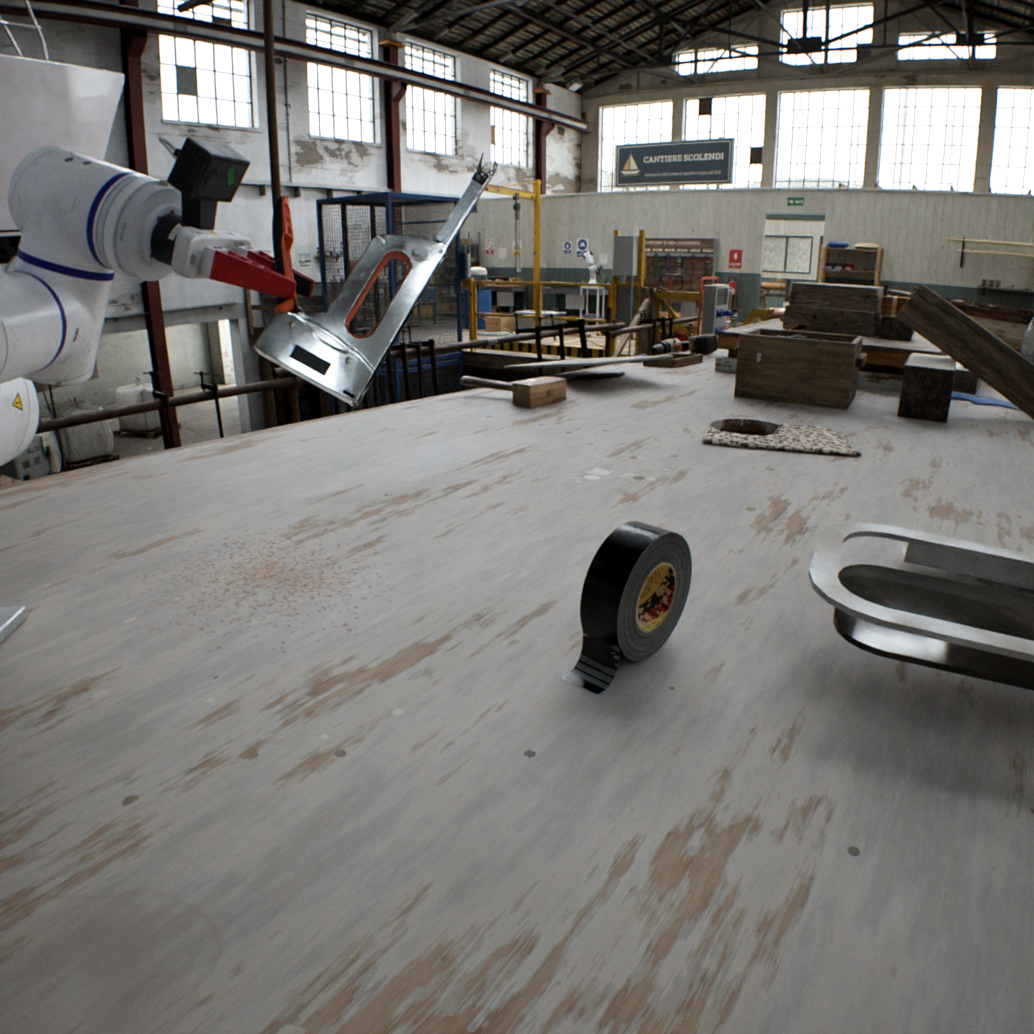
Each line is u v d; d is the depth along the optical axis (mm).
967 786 470
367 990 337
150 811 453
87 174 594
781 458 1292
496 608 744
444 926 378
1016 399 1665
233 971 342
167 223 610
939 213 10490
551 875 414
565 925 379
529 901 395
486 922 381
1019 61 15041
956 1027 300
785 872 410
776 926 372
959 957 339
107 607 734
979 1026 298
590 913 387
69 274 625
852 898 387
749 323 2735
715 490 1114
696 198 12736
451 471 1212
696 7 17899
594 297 14566
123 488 1140
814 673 620
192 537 928
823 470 1221
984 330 1660
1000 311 7797
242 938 363
